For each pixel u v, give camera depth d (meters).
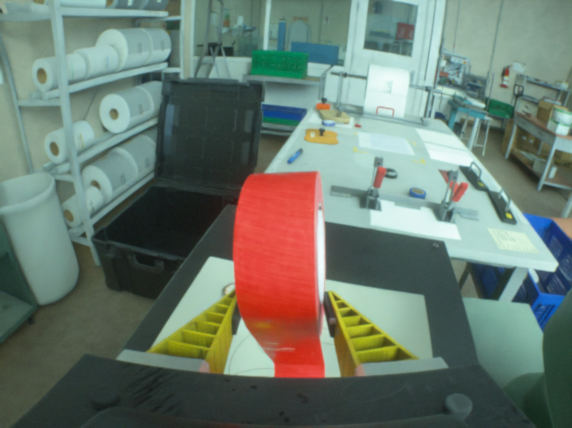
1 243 1.074
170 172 2.090
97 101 2.077
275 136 4.209
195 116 1.995
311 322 0.135
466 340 0.436
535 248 0.761
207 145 2.025
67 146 1.409
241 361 0.369
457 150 1.499
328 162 1.171
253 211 0.137
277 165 1.106
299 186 0.143
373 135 1.543
